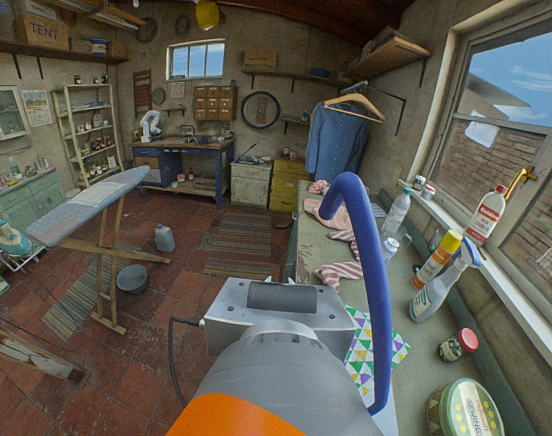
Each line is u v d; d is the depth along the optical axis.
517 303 0.225
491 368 0.223
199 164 2.714
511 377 0.175
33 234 0.469
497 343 0.245
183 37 1.609
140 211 2.200
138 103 2.167
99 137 2.028
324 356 0.086
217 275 1.562
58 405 0.416
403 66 0.824
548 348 0.125
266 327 0.127
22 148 0.913
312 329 0.138
